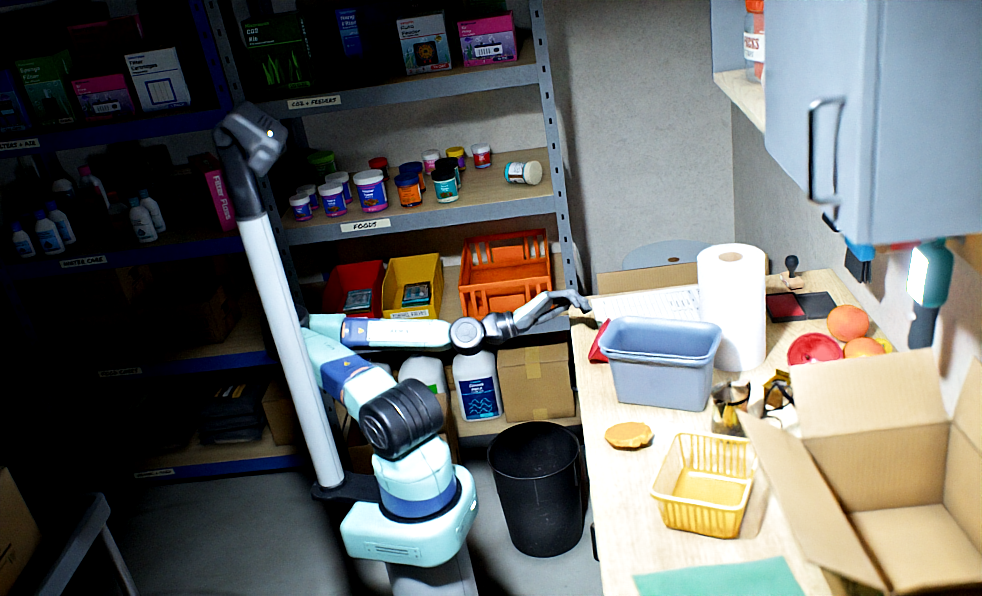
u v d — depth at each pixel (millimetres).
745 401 1445
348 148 2976
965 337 1375
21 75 2440
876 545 1222
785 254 2417
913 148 951
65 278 2789
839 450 1230
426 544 1553
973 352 1354
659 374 1559
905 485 1260
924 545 1209
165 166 3025
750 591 1183
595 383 1713
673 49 2789
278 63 2429
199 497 3022
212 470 3014
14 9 2788
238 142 1374
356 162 2999
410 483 1542
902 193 976
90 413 3535
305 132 2948
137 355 2879
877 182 971
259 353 2784
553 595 2375
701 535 1295
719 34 1752
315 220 2609
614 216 3066
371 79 2462
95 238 2769
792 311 1825
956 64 908
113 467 3063
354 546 1611
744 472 1377
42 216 2635
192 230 2696
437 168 2636
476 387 2913
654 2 2723
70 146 2474
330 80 2541
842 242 1914
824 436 1219
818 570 1202
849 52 942
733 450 1463
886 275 1678
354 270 3019
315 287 3169
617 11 2739
